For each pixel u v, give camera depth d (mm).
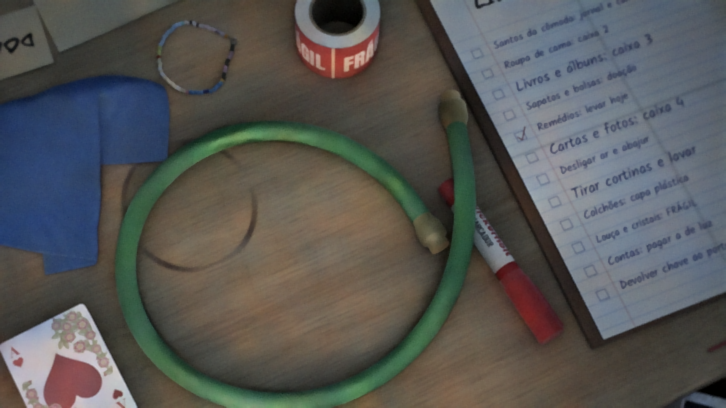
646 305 764
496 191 800
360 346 760
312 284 776
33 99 813
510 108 817
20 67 836
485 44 836
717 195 792
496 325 765
